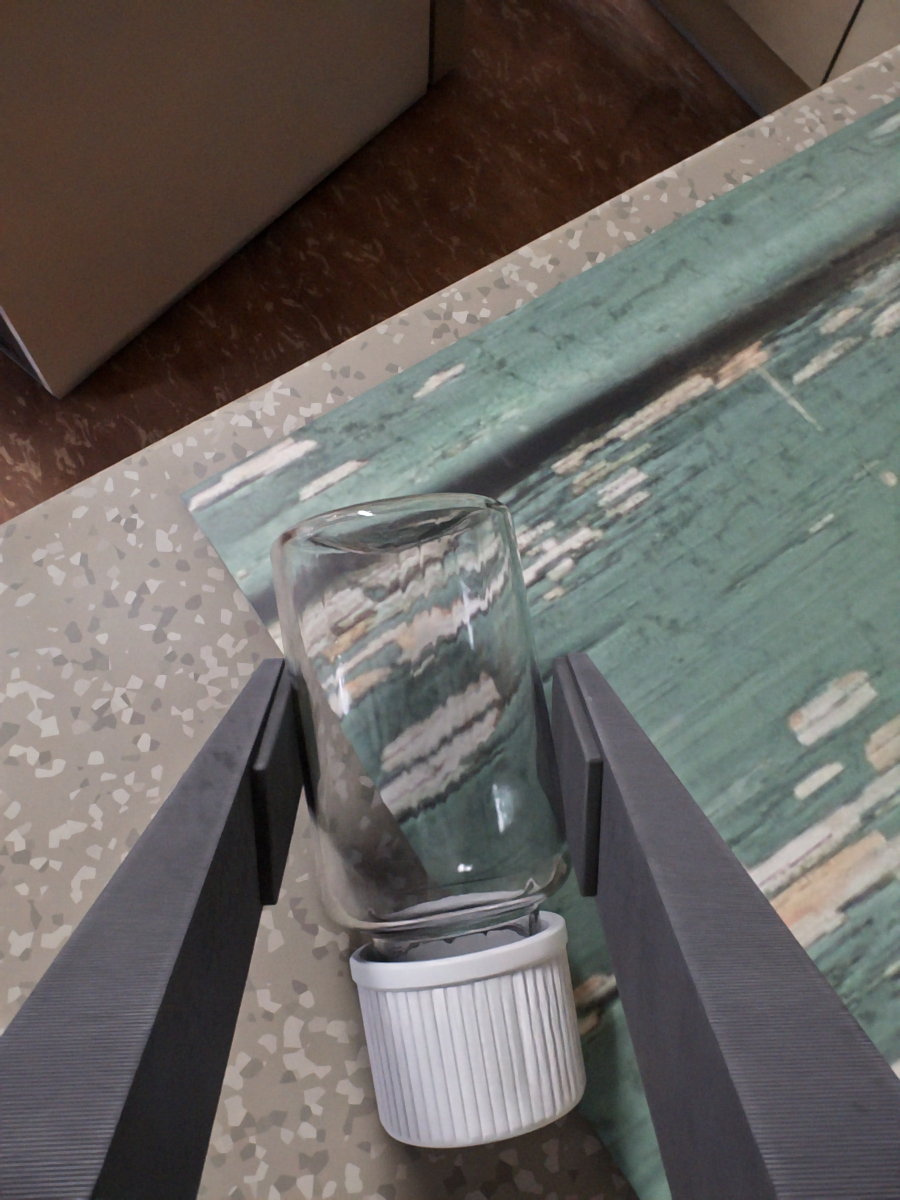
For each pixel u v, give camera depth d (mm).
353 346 195
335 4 1128
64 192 995
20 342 1090
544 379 192
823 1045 73
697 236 206
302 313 1271
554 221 1343
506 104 1407
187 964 87
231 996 105
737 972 81
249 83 1101
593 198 1360
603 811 120
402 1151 148
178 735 168
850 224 209
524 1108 126
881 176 214
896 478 189
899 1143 65
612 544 181
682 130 1409
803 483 188
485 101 1407
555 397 191
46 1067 72
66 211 1012
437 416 188
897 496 188
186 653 172
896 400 195
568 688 139
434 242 1320
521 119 1400
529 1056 128
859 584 181
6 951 155
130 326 1207
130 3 915
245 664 172
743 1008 77
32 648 171
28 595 174
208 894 95
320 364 193
